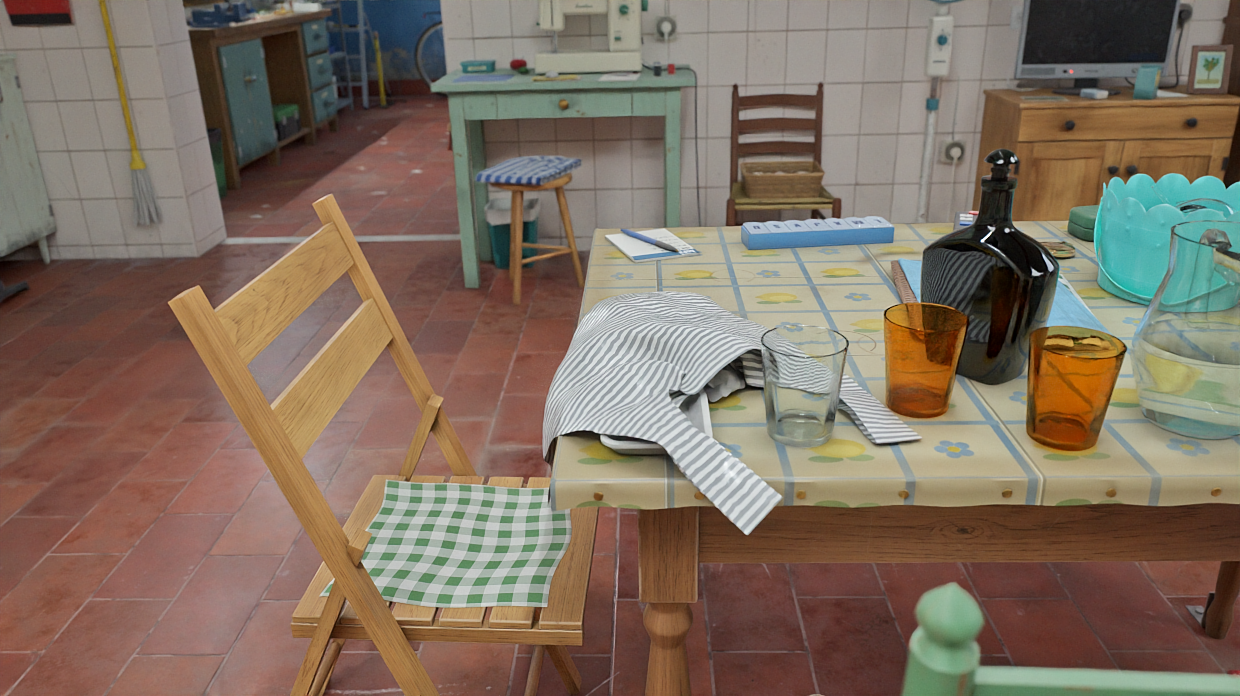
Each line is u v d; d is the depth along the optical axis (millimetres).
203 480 2310
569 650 1710
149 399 2754
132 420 2628
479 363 2937
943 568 1907
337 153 6253
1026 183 3457
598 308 1090
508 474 2300
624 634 1746
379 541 1276
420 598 1161
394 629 1100
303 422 1068
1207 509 856
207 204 4179
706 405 881
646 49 3709
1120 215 1145
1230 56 3380
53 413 2683
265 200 5052
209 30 4945
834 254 1368
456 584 1186
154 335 3233
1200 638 1696
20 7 3674
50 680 1672
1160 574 1870
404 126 7207
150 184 3916
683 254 1373
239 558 2002
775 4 3632
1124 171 3430
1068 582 1855
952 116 3773
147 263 4027
